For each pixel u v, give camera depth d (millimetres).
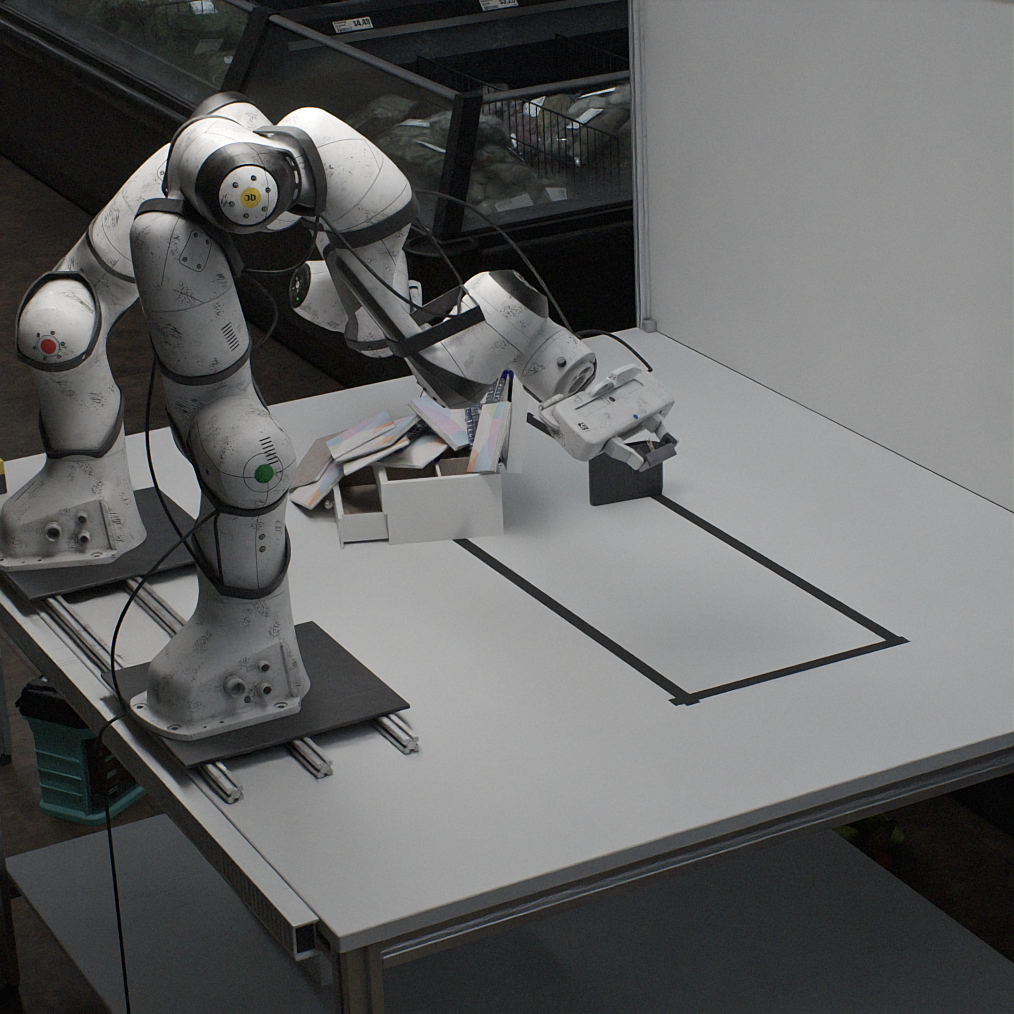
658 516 3893
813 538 3794
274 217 3057
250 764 3233
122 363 7435
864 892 4206
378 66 6768
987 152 3725
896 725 3255
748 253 4341
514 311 3254
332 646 3469
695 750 3216
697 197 4447
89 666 3508
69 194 9005
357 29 7408
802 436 4166
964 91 3743
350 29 7401
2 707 5195
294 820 3100
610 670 3428
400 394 4423
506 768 3194
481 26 7616
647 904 4199
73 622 3588
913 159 3883
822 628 3518
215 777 3166
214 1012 3971
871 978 3980
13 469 4180
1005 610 3546
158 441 4267
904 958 4027
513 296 3253
